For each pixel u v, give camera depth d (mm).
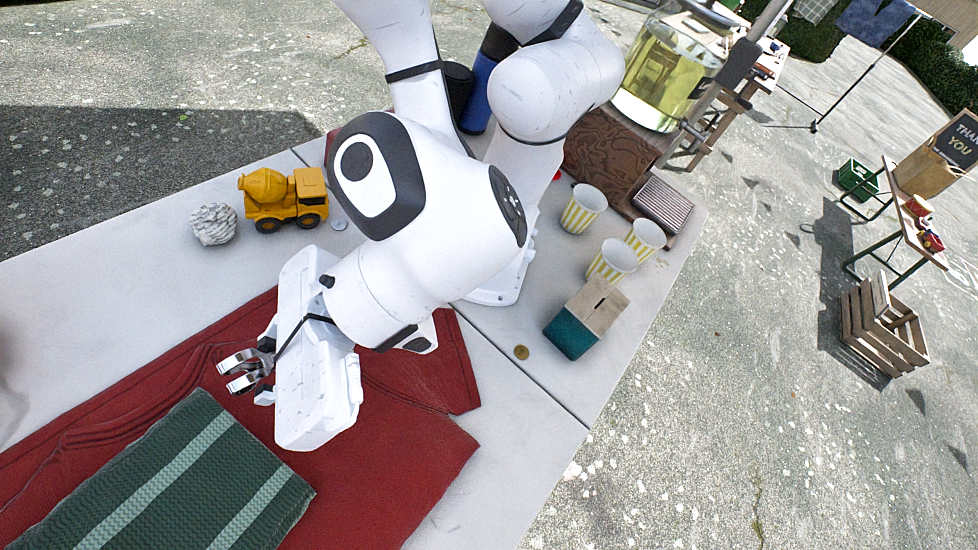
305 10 2632
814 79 6631
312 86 2116
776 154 3587
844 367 1955
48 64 1636
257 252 618
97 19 1937
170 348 487
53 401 407
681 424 1463
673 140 909
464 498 483
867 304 2074
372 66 2415
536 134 522
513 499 499
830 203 3286
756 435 1523
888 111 7338
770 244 2513
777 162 3467
